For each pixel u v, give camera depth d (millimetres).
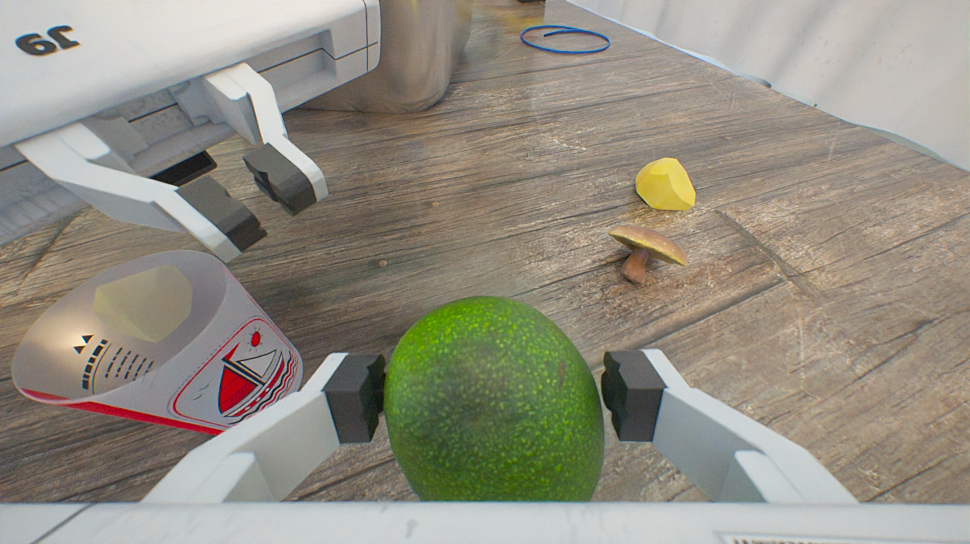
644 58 525
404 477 155
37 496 149
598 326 210
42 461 158
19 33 82
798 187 309
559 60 514
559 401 72
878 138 370
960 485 157
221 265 141
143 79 91
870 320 216
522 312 85
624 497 152
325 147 341
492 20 650
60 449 161
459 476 69
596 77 472
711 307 220
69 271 231
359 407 79
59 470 155
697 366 193
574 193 298
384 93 355
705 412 67
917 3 327
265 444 66
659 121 389
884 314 219
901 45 343
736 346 202
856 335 208
